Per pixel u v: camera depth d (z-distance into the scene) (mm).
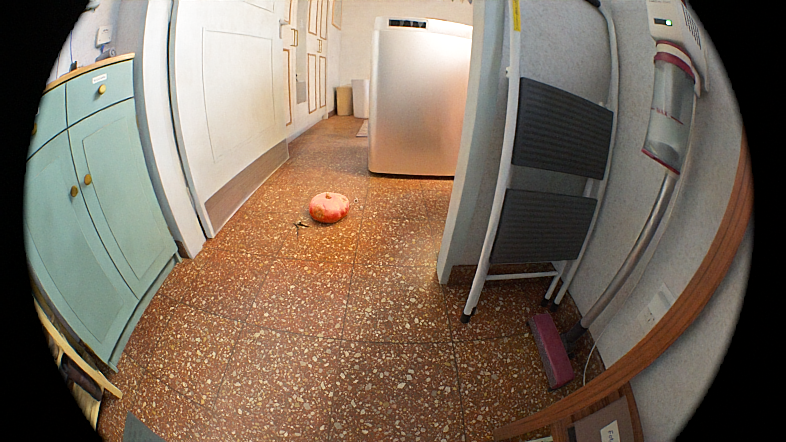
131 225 448
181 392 324
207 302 608
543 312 649
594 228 525
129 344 350
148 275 516
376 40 1045
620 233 417
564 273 649
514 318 642
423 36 1015
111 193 352
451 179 1517
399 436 362
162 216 611
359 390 462
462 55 1077
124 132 372
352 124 2842
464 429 368
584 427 172
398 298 720
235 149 1005
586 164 440
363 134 2360
